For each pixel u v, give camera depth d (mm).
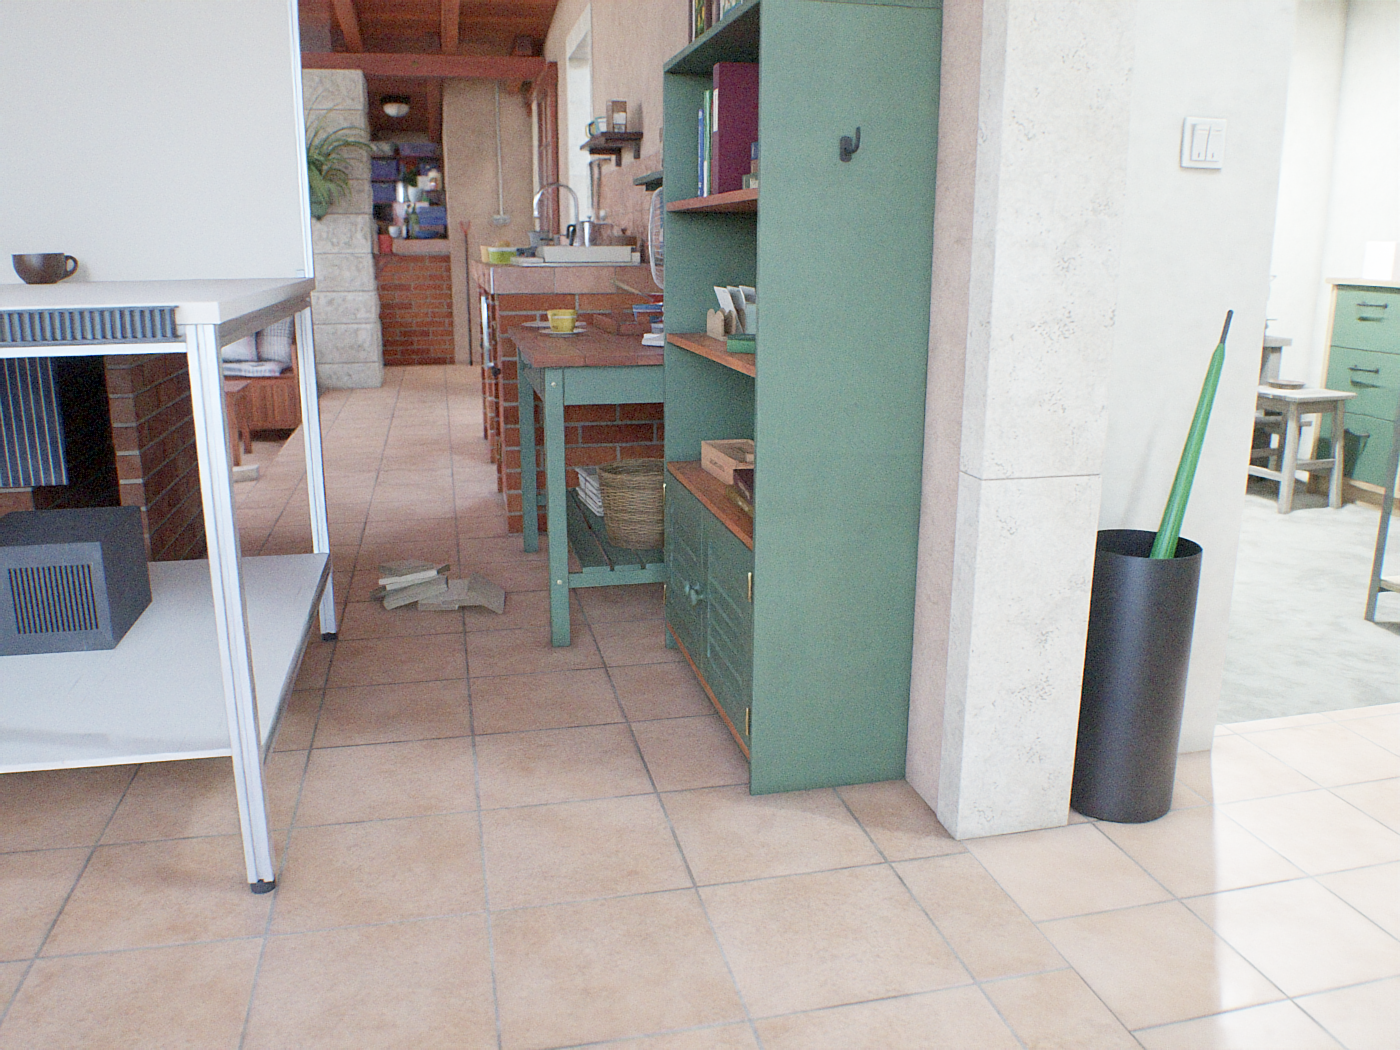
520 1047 1370
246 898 1680
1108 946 1570
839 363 1855
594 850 1832
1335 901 1667
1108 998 1458
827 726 2018
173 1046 1356
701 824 1917
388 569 3126
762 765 2008
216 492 1544
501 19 7198
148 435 2965
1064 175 1616
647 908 1670
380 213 10952
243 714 1628
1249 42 1847
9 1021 1388
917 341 1877
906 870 1773
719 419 2644
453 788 2039
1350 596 3168
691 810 1965
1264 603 3106
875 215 1807
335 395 7397
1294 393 4142
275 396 7179
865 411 1886
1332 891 1694
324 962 1531
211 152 2510
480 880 1741
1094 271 1664
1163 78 1829
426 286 9067
